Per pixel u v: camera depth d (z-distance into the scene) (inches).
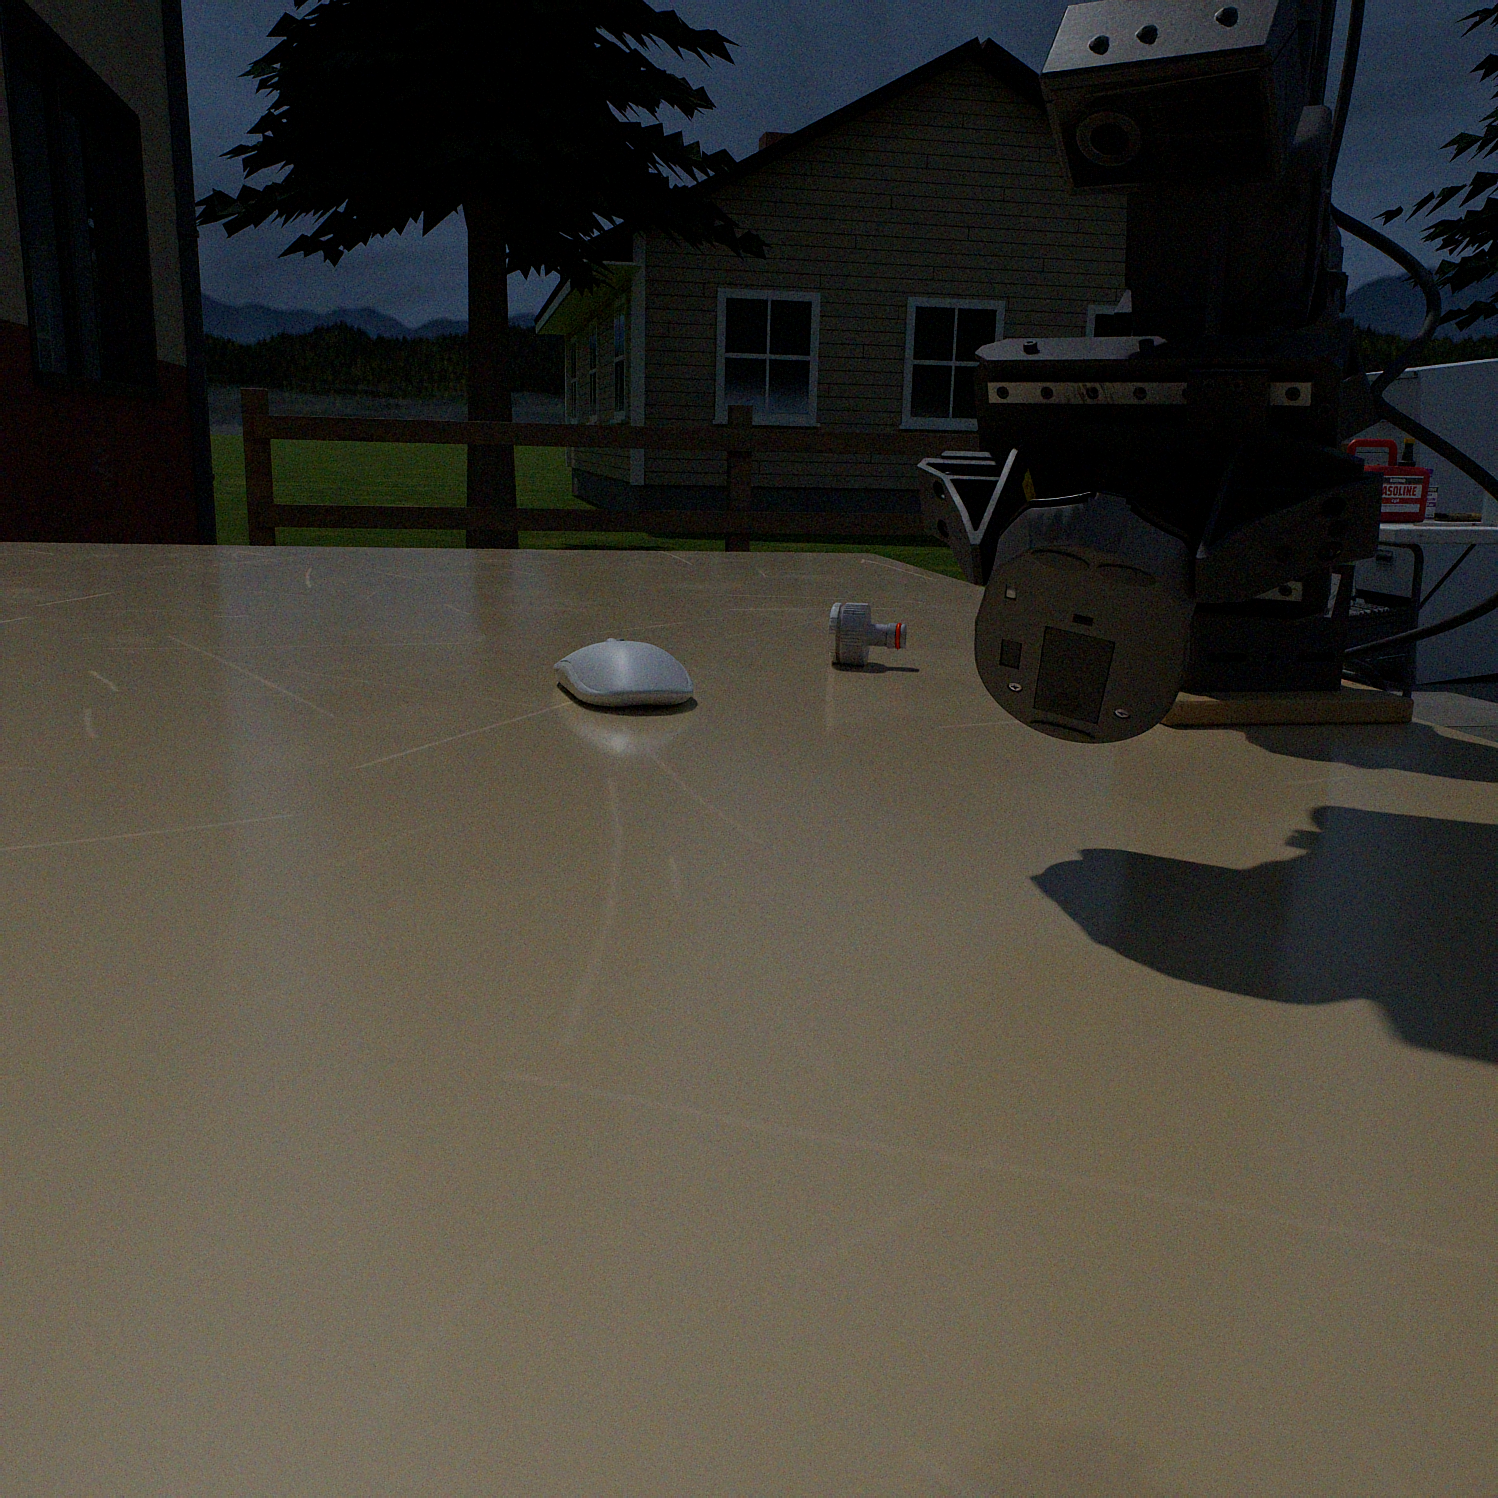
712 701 28.98
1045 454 18.43
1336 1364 8.31
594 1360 8.16
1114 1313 8.73
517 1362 8.12
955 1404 7.86
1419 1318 8.78
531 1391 7.88
